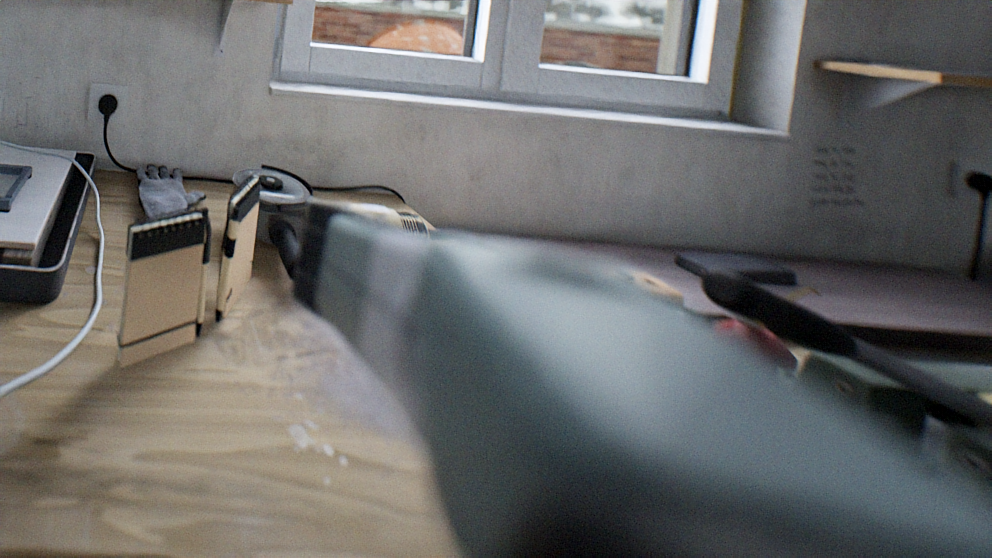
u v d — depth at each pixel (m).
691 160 0.937
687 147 0.936
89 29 0.896
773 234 0.947
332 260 0.246
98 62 0.898
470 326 0.103
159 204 0.715
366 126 0.917
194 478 0.338
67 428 0.366
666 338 0.095
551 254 0.125
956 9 0.942
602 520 0.054
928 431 0.501
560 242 0.876
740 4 0.998
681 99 1.001
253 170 0.747
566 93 0.994
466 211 0.928
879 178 0.949
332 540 0.307
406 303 0.137
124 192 0.795
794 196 0.945
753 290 0.384
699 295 0.740
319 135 0.915
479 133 0.923
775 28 0.973
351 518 0.322
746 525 0.052
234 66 0.906
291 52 0.975
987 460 0.367
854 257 0.953
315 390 0.425
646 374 0.084
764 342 0.599
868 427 0.077
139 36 0.899
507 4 0.984
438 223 0.927
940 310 0.765
